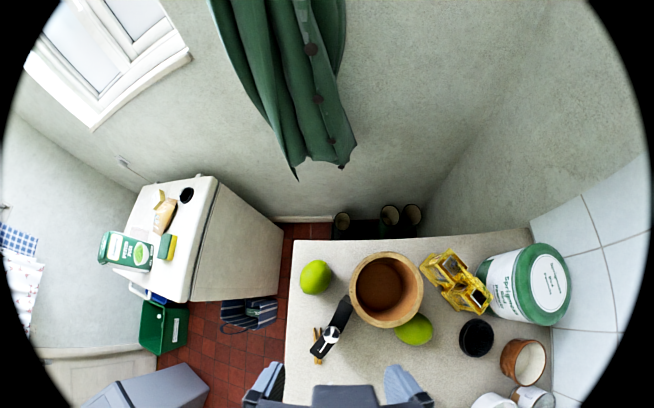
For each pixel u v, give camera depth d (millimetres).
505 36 213
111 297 745
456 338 236
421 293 217
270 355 961
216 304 1179
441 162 651
